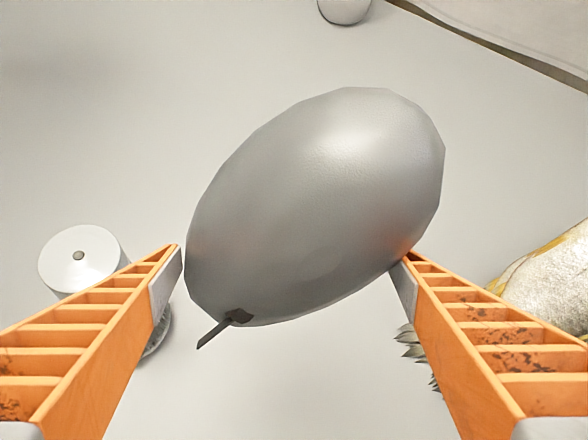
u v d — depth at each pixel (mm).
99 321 101
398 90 505
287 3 573
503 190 441
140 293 108
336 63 518
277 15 556
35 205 367
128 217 372
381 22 576
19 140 401
